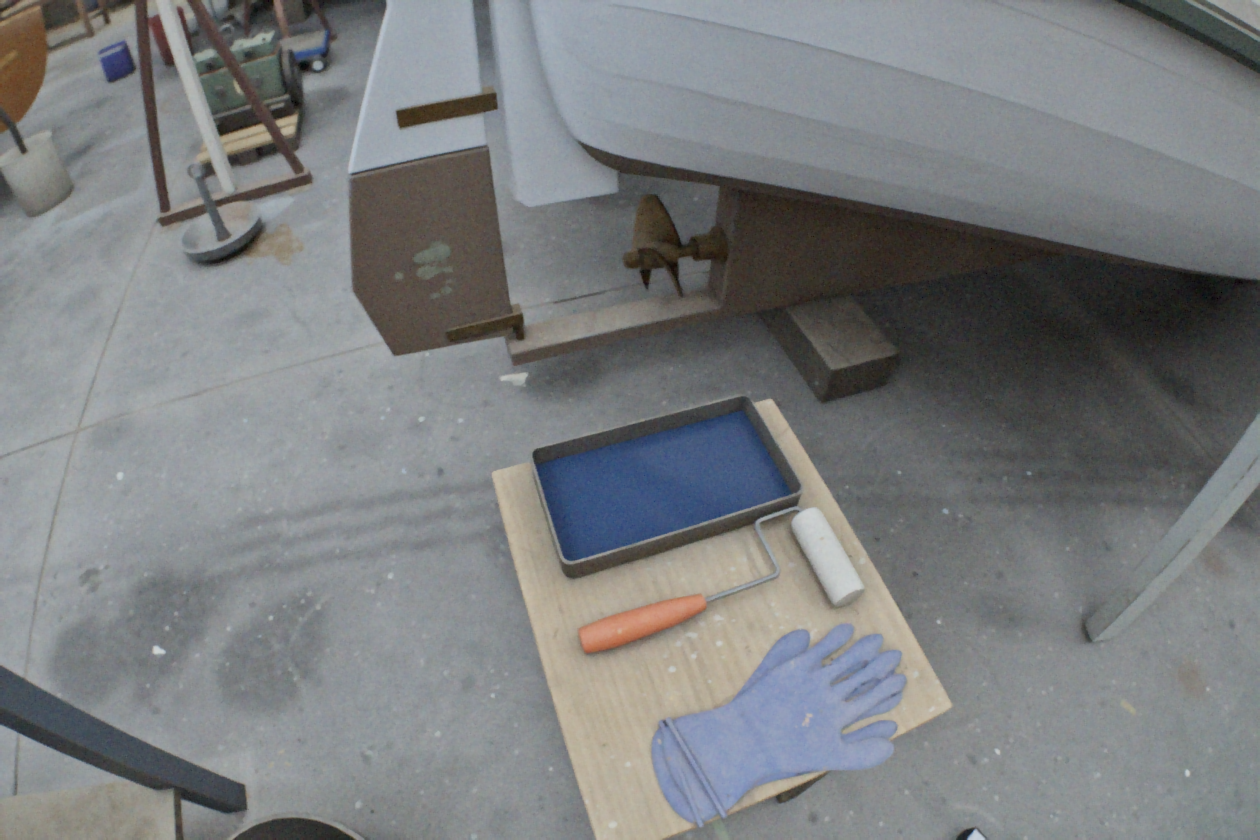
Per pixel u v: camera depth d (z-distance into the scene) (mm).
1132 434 1562
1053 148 628
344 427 1521
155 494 1367
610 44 798
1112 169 624
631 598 614
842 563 600
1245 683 1067
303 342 1723
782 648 576
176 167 2567
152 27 3561
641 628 568
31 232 2283
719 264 1506
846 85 663
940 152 717
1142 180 624
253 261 1998
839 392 1588
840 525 671
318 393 1594
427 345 1375
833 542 616
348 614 1206
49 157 2295
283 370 1654
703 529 637
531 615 600
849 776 1026
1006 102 590
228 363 1668
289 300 1851
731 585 625
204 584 1223
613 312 1542
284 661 1130
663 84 806
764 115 776
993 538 1346
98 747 612
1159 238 777
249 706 1064
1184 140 532
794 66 671
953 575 1287
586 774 505
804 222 1440
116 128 3061
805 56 650
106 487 1372
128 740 682
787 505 664
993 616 1221
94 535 1279
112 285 1946
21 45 2352
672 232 1378
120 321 1806
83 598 1169
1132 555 1307
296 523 1337
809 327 1598
